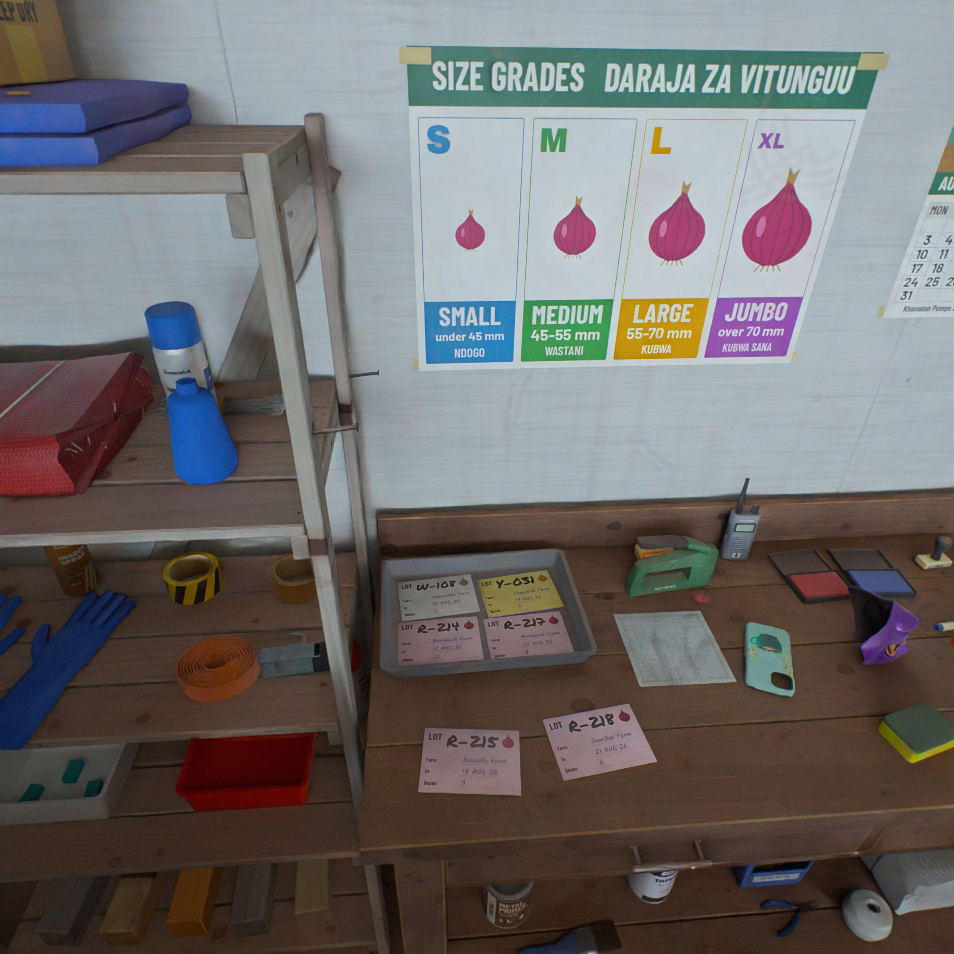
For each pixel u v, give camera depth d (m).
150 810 1.293
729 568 1.341
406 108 0.942
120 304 1.066
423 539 1.339
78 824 1.268
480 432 1.255
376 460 1.273
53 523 0.788
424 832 0.883
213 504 0.824
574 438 1.280
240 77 0.905
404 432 1.242
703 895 1.445
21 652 1.122
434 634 1.172
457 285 1.090
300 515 0.807
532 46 0.912
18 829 1.258
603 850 0.986
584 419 1.257
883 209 1.076
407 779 0.946
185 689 1.040
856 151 1.023
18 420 0.820
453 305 1.108
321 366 1.154
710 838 0.919
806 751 0.992
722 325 1.168
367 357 1.151
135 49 0.879
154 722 1.009
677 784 0.945
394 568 1.291
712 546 1.255
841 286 1.146
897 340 1.216
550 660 1.103
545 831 0.886
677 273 1.108
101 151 0.592
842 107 0.984
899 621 1.086
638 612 1.232
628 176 1.016
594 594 1.271
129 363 0.970
